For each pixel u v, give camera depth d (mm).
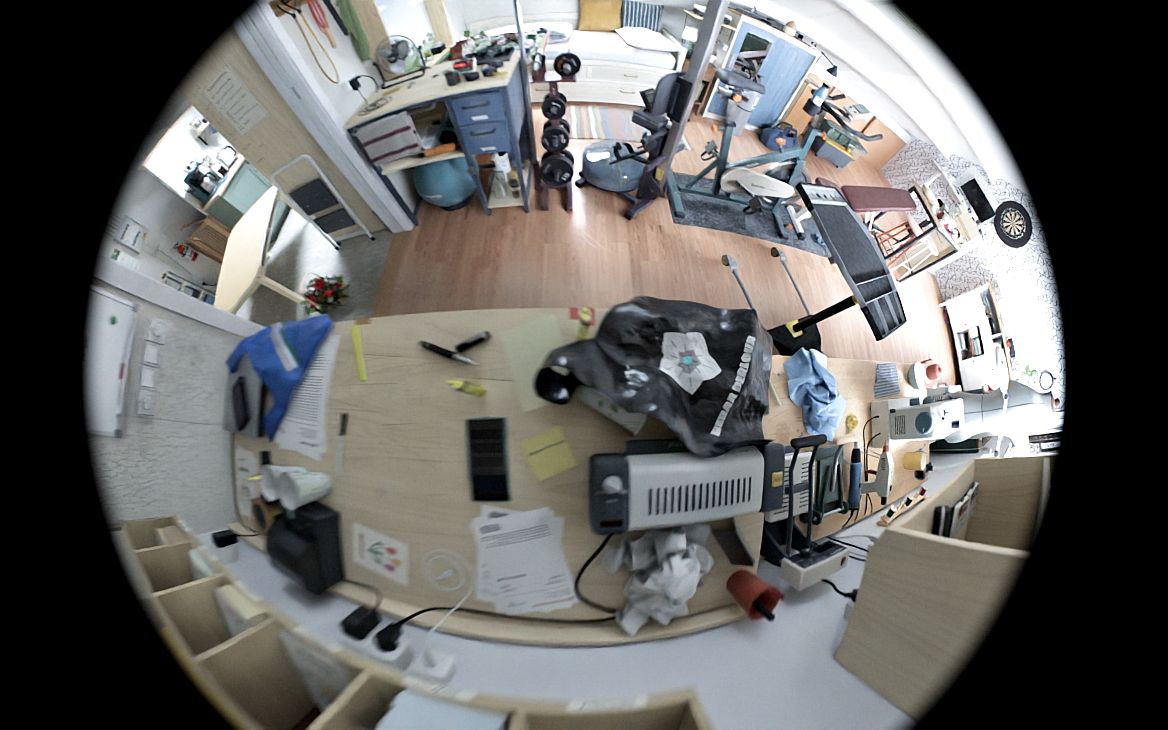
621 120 1799
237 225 1055
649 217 1581
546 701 133
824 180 1171
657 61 1349
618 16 1203
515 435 461
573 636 364
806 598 347
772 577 474
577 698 229
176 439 229
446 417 464
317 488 384
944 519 142
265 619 111
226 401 416
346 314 1450
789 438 617
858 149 1706
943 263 1419
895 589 128
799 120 1498
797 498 493
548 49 1295
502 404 470
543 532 429
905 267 1529
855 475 548
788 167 1129
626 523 369
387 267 1505
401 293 1472
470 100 753
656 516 372
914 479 575
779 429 622
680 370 465
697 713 103
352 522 419
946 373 1449
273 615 117
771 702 144
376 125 717
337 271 1513
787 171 1168
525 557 419
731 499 372
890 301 715
